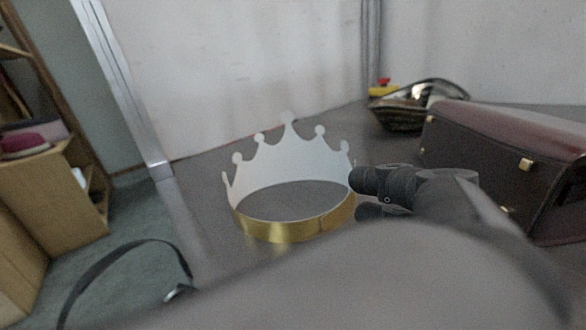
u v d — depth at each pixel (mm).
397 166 98
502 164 225
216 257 254
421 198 59
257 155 354
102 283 1225
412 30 716
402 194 83
